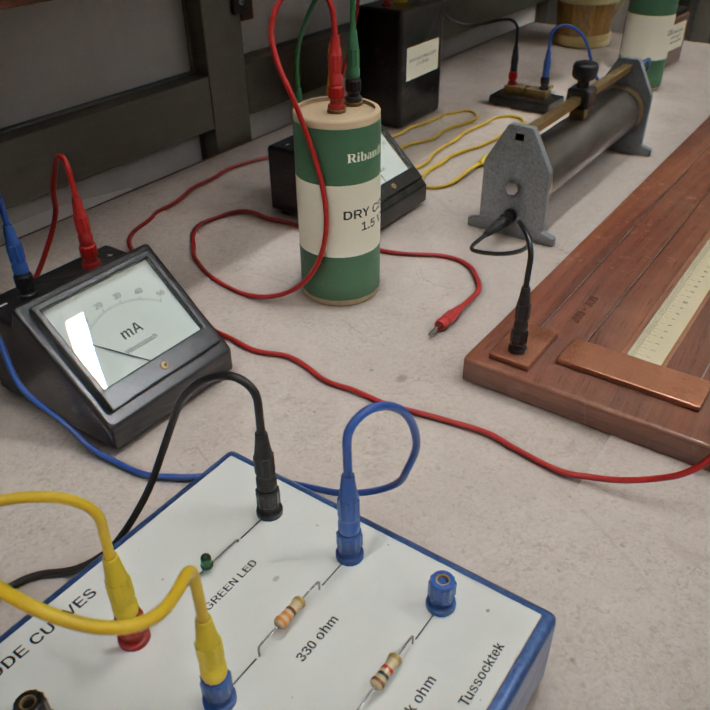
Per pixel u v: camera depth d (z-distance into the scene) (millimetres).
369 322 608
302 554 350
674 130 985
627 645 367
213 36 860
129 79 817
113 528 430
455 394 530
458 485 457
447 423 503
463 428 500
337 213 578
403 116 988
